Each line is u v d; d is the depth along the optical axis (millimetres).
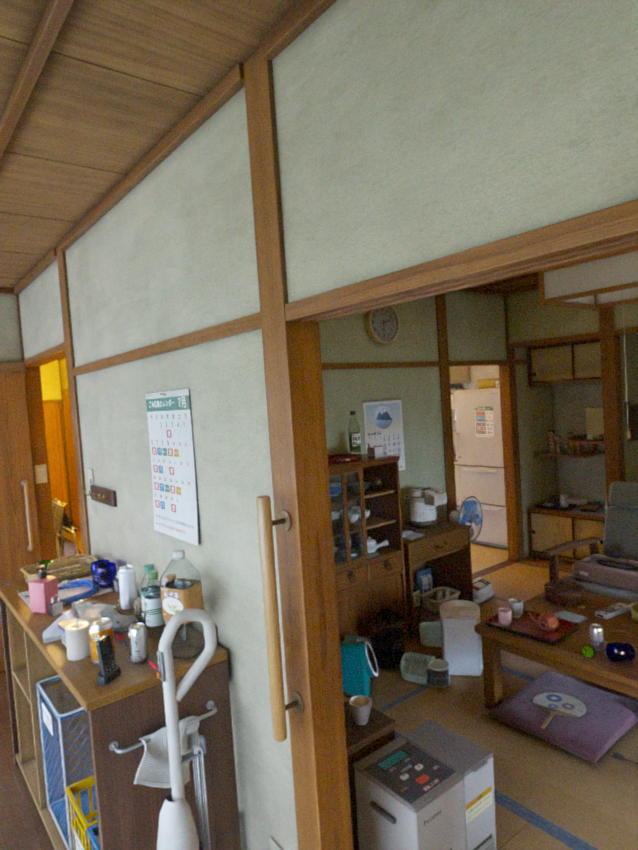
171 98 1657
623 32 790
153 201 2065
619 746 2657
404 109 1109
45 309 3412
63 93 1594
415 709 3078
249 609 1754
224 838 1845
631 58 785
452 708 3064
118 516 2662
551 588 3298
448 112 1029
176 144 1854
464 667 3407
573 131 855
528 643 2792
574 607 3198
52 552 4094
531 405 5708
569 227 859
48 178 2159
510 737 2779
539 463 5795
